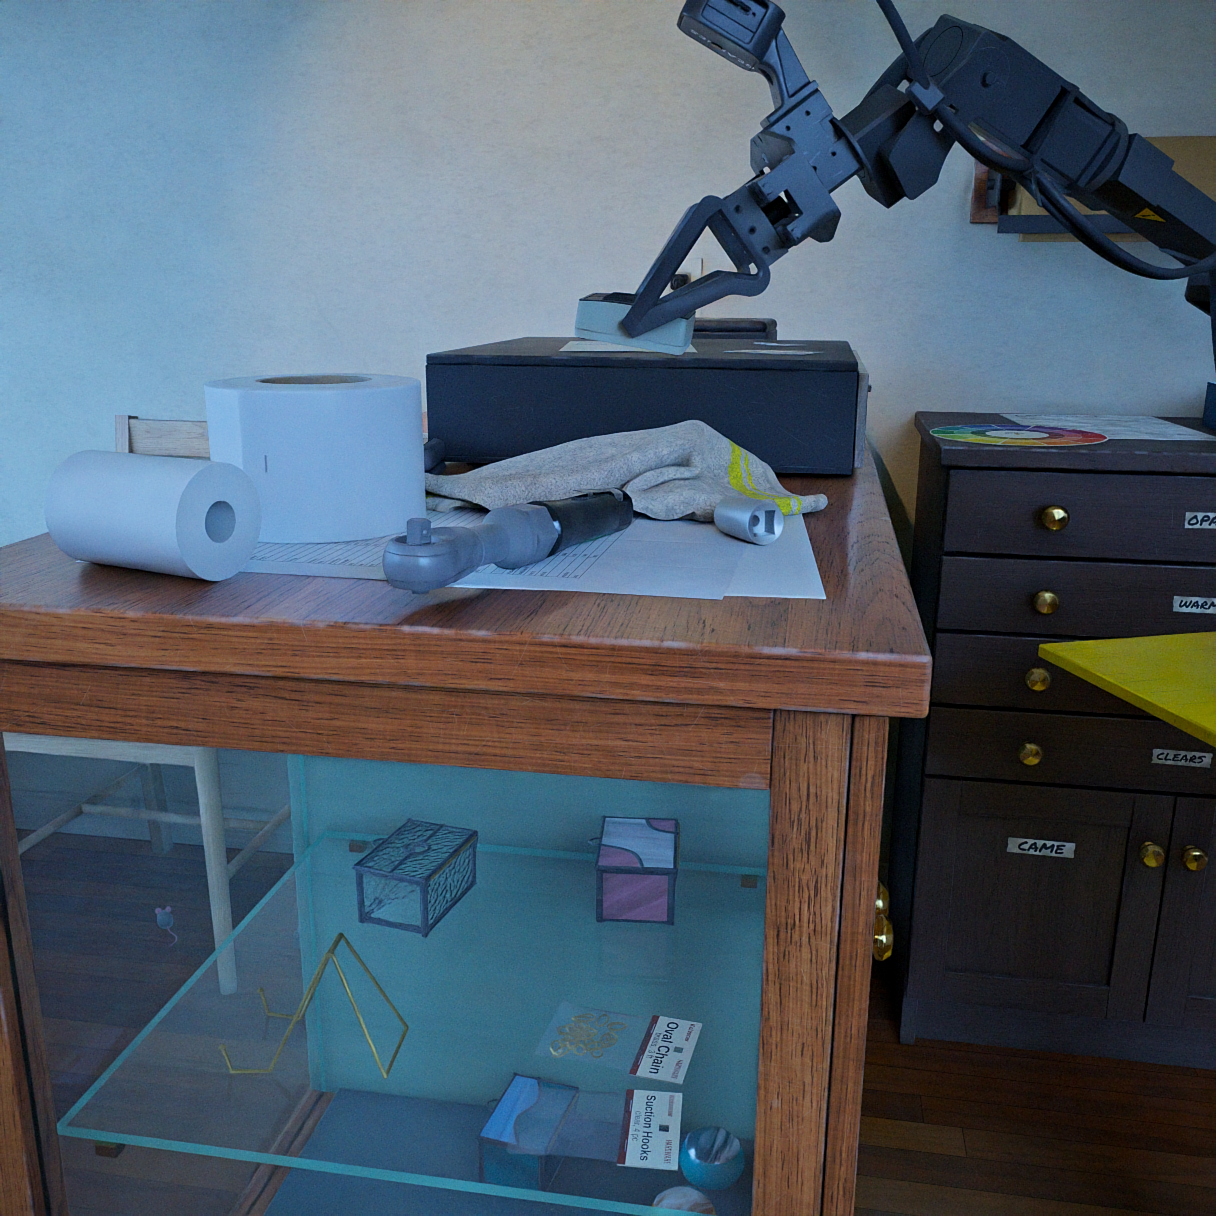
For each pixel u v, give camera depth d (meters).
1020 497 1.505
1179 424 1.733
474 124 1.922
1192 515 1.474
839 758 0.611
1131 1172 1.505
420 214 1.975
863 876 0.628
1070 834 1.617
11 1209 0.798
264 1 1.930
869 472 1.143
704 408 1.098
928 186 0.606
